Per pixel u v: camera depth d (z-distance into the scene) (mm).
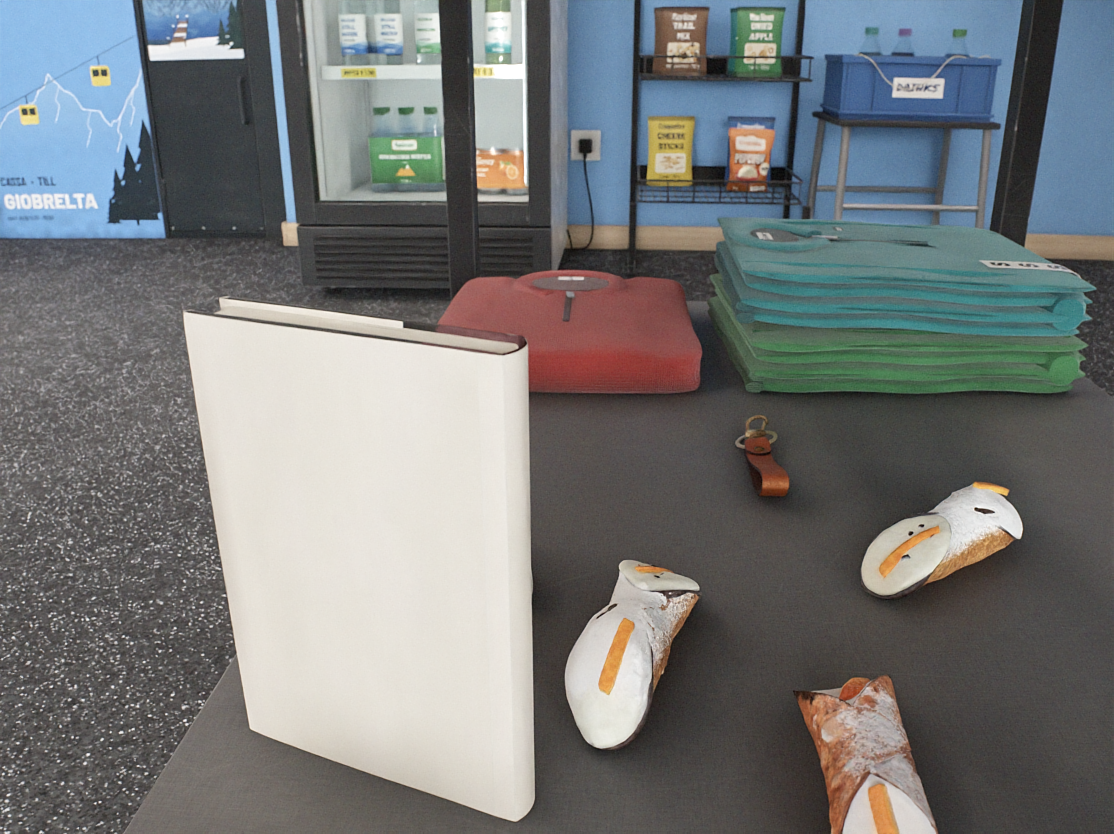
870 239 976
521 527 356
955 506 591
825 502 687
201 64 2765
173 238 2975
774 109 2609
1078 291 833
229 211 2930
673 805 415
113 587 1072
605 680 442
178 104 2815
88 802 763
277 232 2938
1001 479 721
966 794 417
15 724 850
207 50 2748
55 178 2920
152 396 1651
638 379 883
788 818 407
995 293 851
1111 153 2577
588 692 451
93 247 2864
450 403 341
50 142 2878
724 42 2553
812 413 849
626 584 516
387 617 392
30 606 1033
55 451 1429
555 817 408
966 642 525
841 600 567
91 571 1104
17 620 1007
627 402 876
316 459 376
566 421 833
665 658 479
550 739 455
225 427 391
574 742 453
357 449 366
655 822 405
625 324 950
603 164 2702
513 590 362
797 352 883
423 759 415
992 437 797
